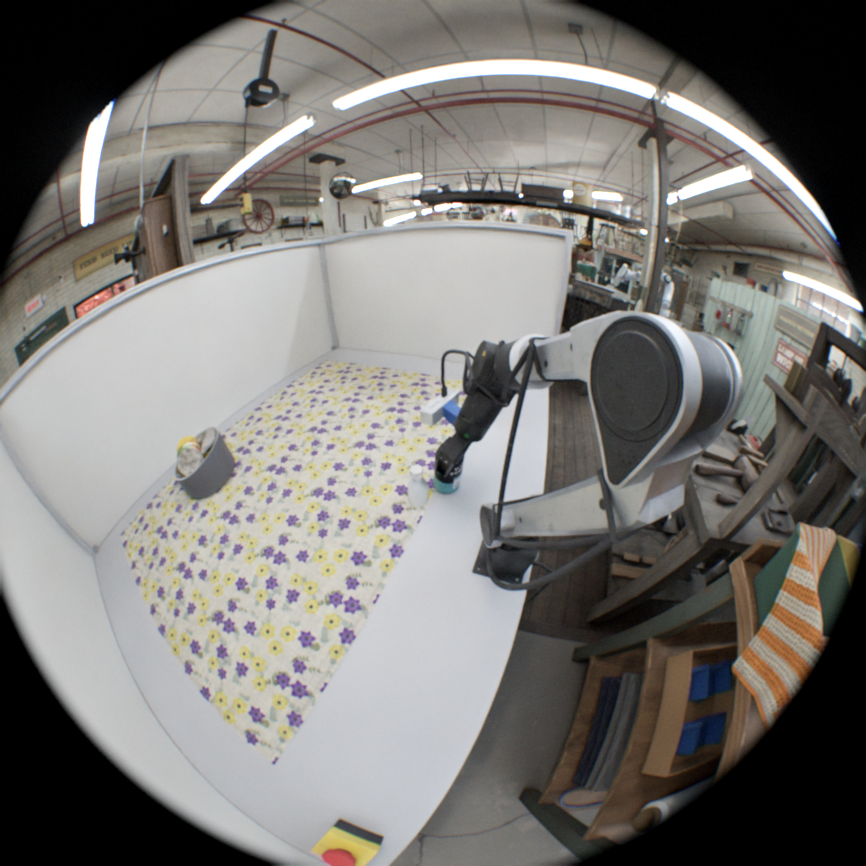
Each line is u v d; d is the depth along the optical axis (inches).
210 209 86.04
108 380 12.64
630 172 72.46
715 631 10.29
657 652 12.35
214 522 17.46
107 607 6.96
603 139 51.15
